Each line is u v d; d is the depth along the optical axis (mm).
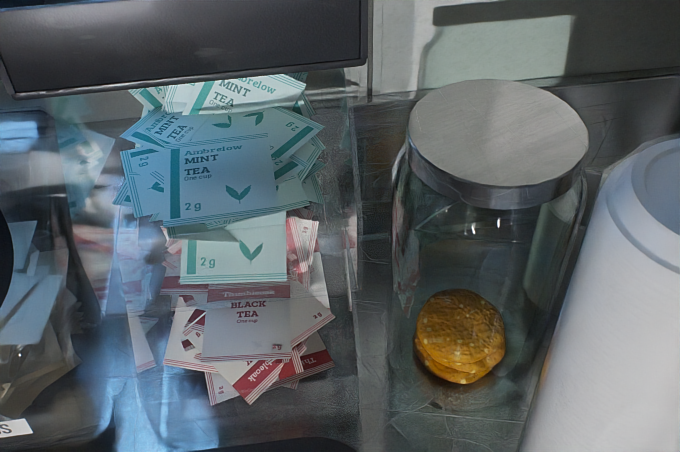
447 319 541
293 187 427
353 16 285
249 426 521
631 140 613
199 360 528
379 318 589
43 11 266
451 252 640
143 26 275
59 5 265
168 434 518
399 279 619
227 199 382
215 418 526
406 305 598
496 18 528
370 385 543
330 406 531
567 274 547
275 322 503
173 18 275
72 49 278
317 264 588
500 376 546
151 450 509
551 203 571
